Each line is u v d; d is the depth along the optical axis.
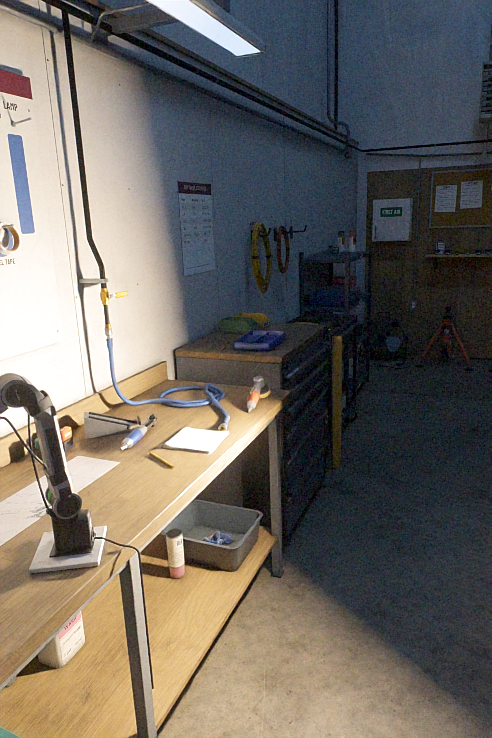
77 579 1.174
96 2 2.007
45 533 1.332
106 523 1.389
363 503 3.232
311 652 2.140
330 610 2.365
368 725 1.826
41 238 1.821
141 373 2.432
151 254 2.480
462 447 3.947
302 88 5.119
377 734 1.793
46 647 1.815
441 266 6.180
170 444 1.840
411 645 2.157
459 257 6.083
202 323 2.990
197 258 2.879
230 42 2.017
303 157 4.422
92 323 2.132
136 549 1.282
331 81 6.021
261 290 3.551
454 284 6.175
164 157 2.524
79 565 1.209
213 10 1.738
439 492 3.326
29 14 1.697
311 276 4.868
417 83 5.862
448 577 2.550
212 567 2.327
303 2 4.972
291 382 2.653
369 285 5.321
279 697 1.945
